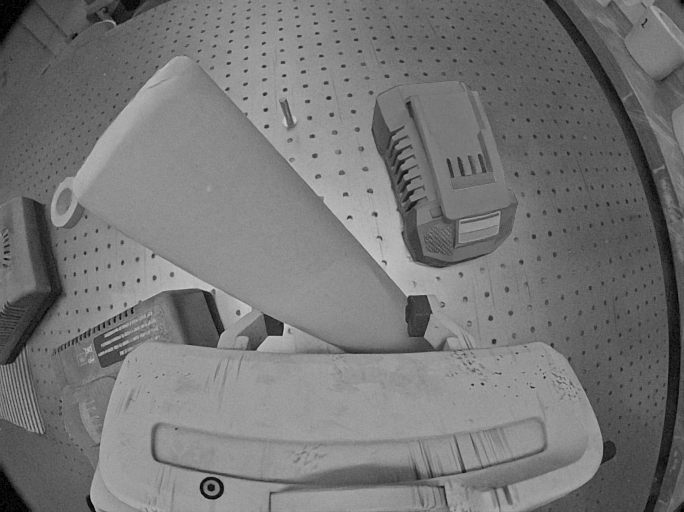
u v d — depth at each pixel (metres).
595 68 0.407
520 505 0.058
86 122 0.325
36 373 0.264
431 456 0.085
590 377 0.282
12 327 0.223
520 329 0.291
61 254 0.293
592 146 0.328
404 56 0.339
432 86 0.245
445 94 0.228
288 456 0.083
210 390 0.097
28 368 0.261
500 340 0.289
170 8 0.363
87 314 0.283
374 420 0.094
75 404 0.189
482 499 0.062
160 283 0.292
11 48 0.507
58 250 0.294
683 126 0.266
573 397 0.093
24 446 0.236
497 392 0.103
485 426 0.091
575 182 0.318
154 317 0.206
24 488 0.213
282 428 0.089
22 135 0.326
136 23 0.360
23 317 0.235
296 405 0.097
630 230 0.311
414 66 0.337
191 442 0.081
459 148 0.230
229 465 0.077
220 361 0.108
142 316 0.205
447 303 0.294
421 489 0.067
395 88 0.240
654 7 0.212
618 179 0.322
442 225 0.237
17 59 0.580
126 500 0.056
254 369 0.108
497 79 0.338
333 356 0.117
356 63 0.336
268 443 0.086
